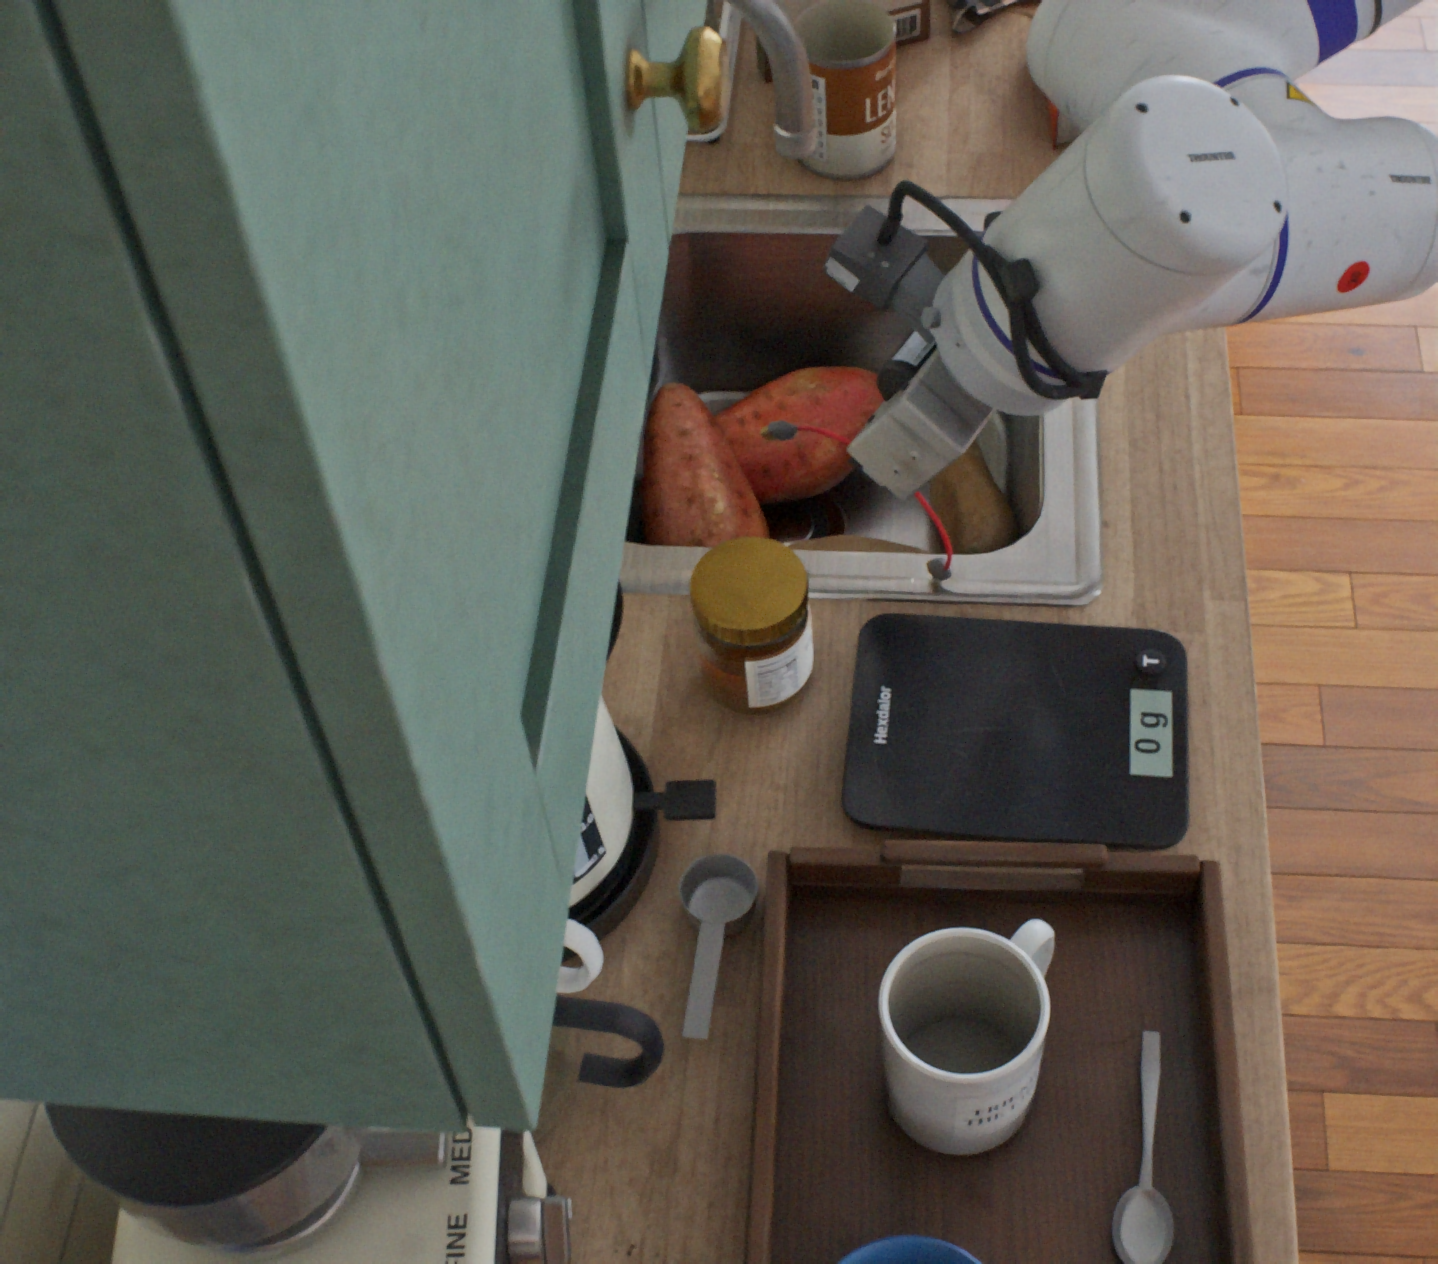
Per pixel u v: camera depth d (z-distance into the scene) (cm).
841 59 155.1
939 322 107.5
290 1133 77.8
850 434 151.7
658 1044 104.4
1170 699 122.1
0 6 27.7
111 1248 106.1
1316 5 111.1
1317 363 262.3
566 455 62.6
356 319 36.9
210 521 36.3
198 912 48.1
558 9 58.8
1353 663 233.7
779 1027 108.6
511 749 51.9
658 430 147.1
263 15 31.2
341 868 45.7
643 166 70.8
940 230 150.7
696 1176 108.1
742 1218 106.5
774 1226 105.2
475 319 49.8
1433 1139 198.7
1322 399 258.5
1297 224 100.8
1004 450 158.6
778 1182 106.6
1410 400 257.4
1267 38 111.0
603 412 64.3
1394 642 235.0
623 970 115.8
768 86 162.5
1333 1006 208.2
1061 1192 105.2
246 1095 56.4
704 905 117.8
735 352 161.2
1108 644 124.9
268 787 43.3
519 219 54.5
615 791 114.2
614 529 67.3
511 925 52.6
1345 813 221.8
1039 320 101.8
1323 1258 192.5
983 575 130.8
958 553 144.9
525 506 56.6
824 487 153.5
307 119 33.6
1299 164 101.6
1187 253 93.8
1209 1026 107.7
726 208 153.6
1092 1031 110.5
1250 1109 108.1
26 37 28.1
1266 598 240.2
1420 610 237.5
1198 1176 105.1
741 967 115.4
